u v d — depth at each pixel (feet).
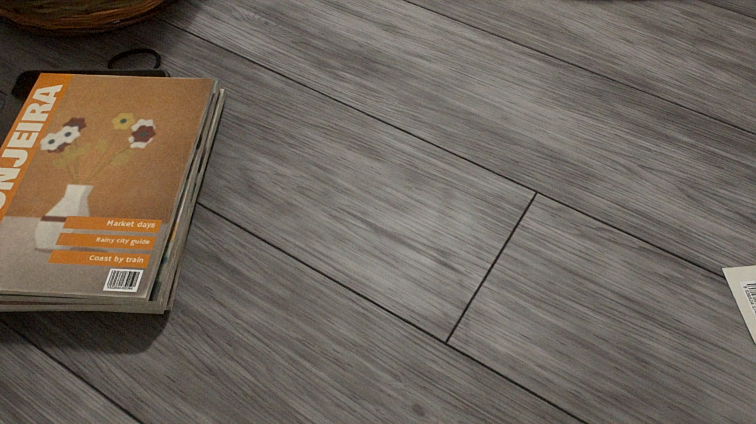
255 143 2.376
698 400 1.806
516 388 1.835
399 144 2.359
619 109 2.434
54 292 1.859
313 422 1.792
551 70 2.560
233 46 2.679
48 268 1.905
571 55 2.607
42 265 1.912
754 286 1.999
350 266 2.072
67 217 2.008
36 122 2.239
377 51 2.644
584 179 2.251
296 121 2.434
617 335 1.920
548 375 1.855
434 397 1.825
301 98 2.501
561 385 1.837
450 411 1.802
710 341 1.904
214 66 2.613
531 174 2.268
